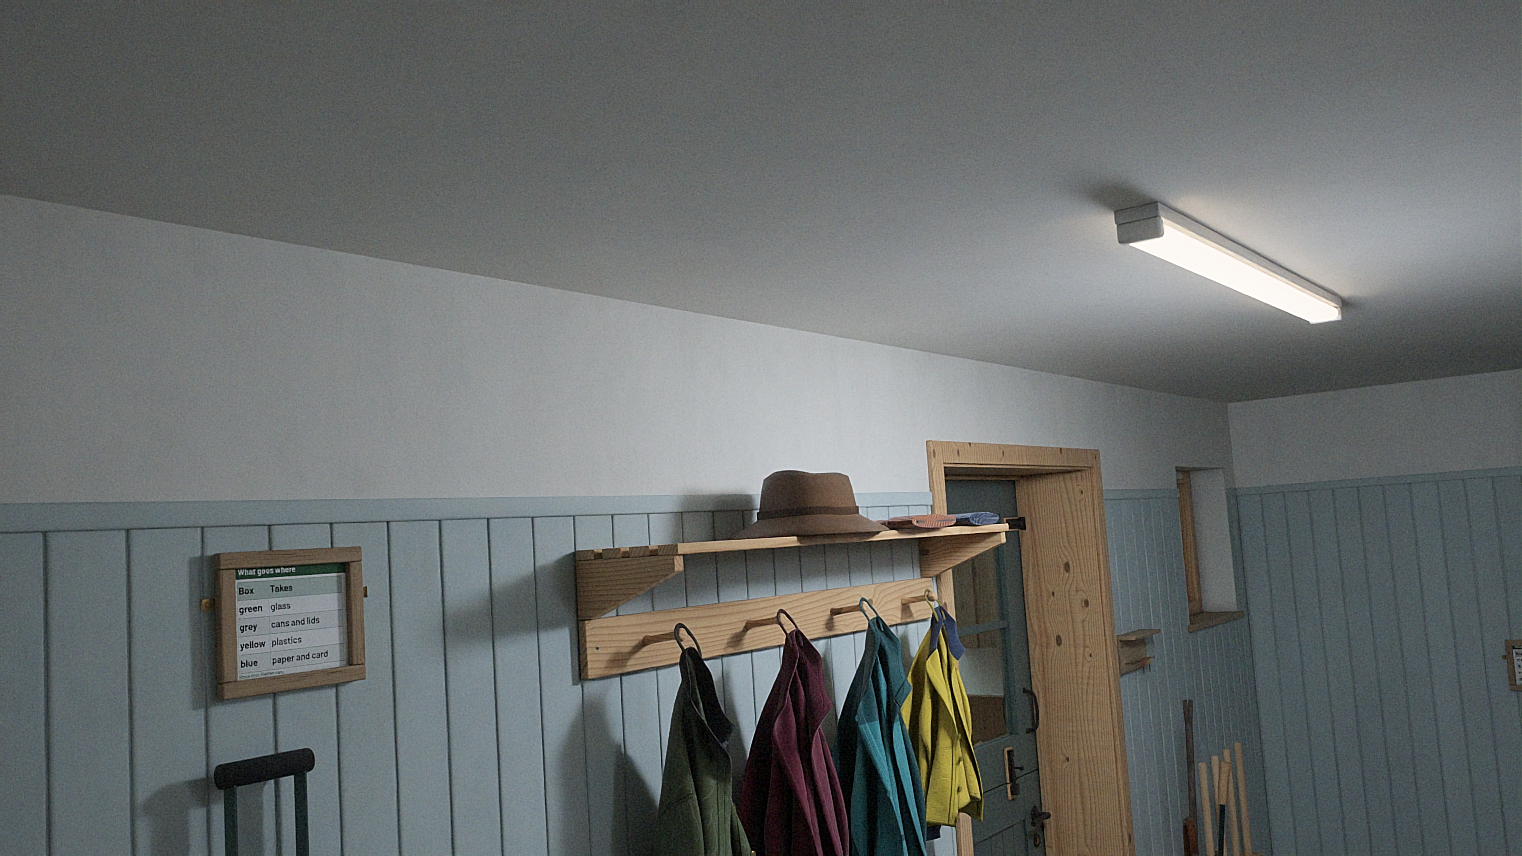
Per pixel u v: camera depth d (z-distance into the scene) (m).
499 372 2.019
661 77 1.215
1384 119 1.498
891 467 2.982
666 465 2.325
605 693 2.135
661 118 1.330
